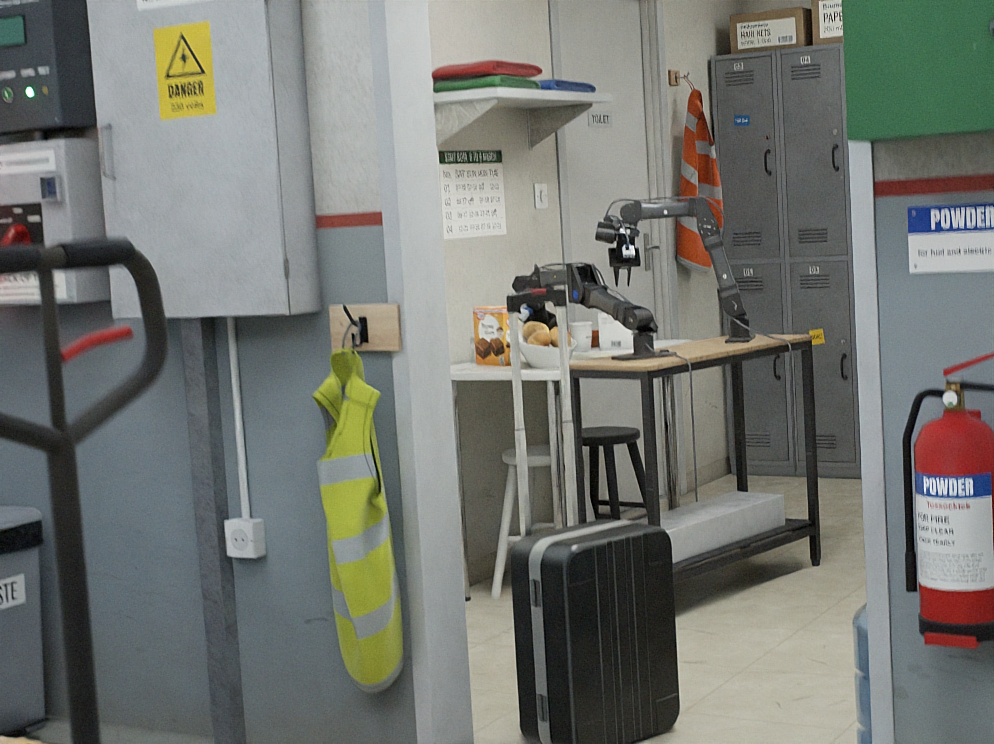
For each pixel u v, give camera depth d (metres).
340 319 3.696
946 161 3.013
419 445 3.667
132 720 4.175
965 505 2.900
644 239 6.768
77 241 1.928
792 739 3.778
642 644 3.800
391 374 3.665
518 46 5.779
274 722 3.946
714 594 5.184
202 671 4.040
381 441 3.699
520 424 3.844
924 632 2.975
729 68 7.123
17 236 3.959
